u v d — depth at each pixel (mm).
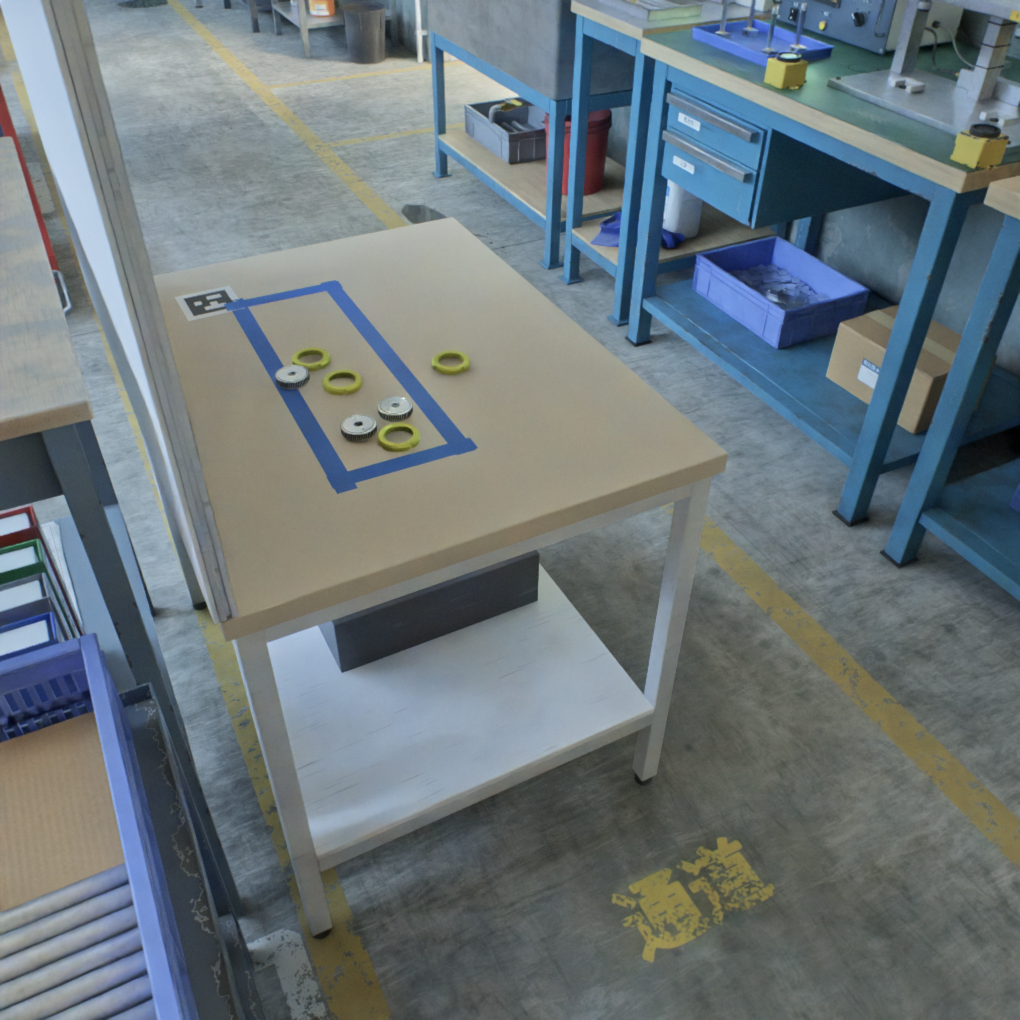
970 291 2535
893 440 2230
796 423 2315
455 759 1451
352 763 1444
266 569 1037
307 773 1430
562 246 3424
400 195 3783
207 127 4401
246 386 1324
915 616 2008
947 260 1820
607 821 1626
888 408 2023
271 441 1223
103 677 880
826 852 1584
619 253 2855
